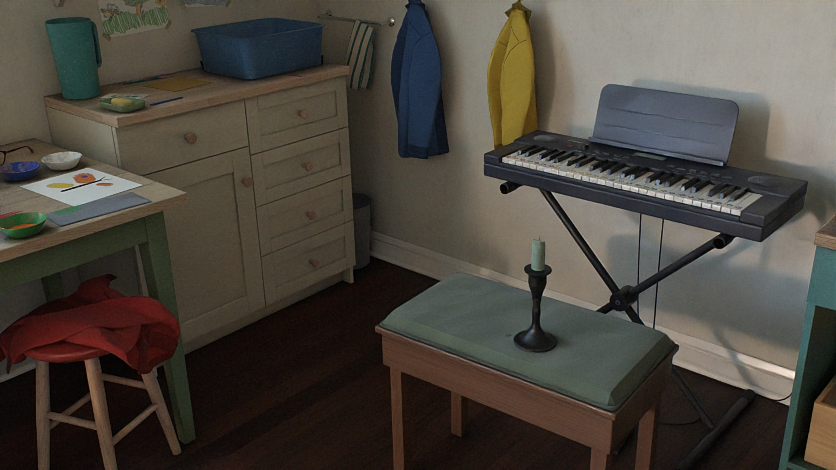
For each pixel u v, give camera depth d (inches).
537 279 68.75
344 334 113.75
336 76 113.59
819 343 79.68
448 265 127.36
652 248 103.22
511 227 117.25
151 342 79.20
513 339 72.10
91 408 98.78
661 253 102.60
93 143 95.82
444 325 74.83
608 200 84.55
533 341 70.72
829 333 81.91
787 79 86.66
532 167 90.16
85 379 104.69
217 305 108.88
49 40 96.26
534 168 90.02
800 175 88.73
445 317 76.13
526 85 101.99
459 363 73.35
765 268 94.40
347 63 123.38
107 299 82.41
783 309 94.49
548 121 107.69
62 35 95.42
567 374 67.19
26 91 99.17
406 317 76.59
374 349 109.88
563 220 95.11
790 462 81.33
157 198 80.34
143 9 107.77
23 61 98.10
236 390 101.56
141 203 78.94
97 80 99.88
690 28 91.73
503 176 92.66
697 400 91.20
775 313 95.26
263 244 111.94
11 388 103.23
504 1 106.62
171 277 85.00
